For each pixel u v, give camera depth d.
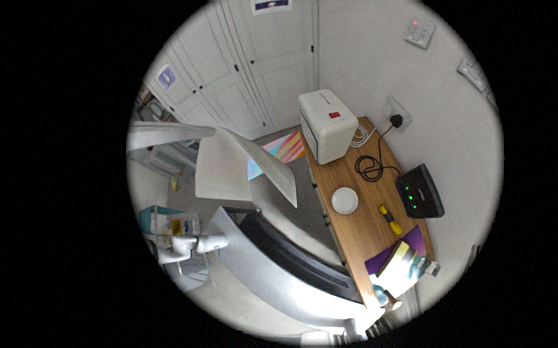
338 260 0.831
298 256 0.703
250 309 0.442
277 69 0.806
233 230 0.473
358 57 0.416
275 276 0.369
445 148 0.209
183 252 0.157
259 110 1.127
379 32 0.231
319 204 1.106
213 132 0.109
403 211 0.342
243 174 0.250
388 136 0.466
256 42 0.526
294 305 0.278
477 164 0.106
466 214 0.129
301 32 0.565
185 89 0.495
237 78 0.719
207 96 0.692
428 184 0.242
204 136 0.097
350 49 0.430
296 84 1.020
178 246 0.153
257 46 0.558
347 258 0.283
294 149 1.398
